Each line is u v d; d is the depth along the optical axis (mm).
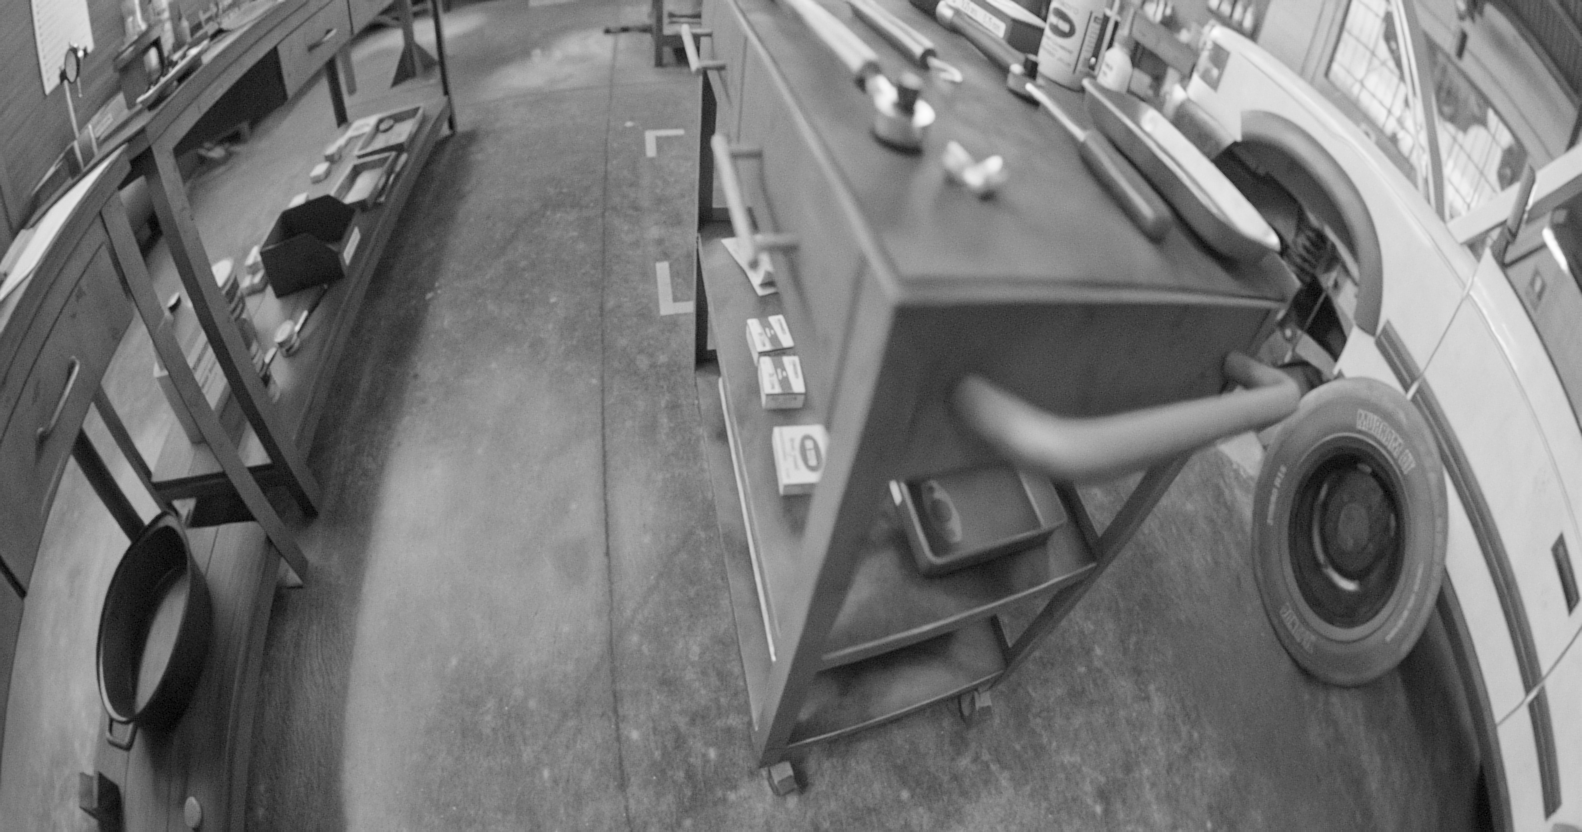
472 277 1547
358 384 1242
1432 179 668
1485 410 482
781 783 801
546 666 938
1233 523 1373
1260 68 1185
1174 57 3127
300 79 849
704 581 1093
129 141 338
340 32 1005
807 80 391
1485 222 420
